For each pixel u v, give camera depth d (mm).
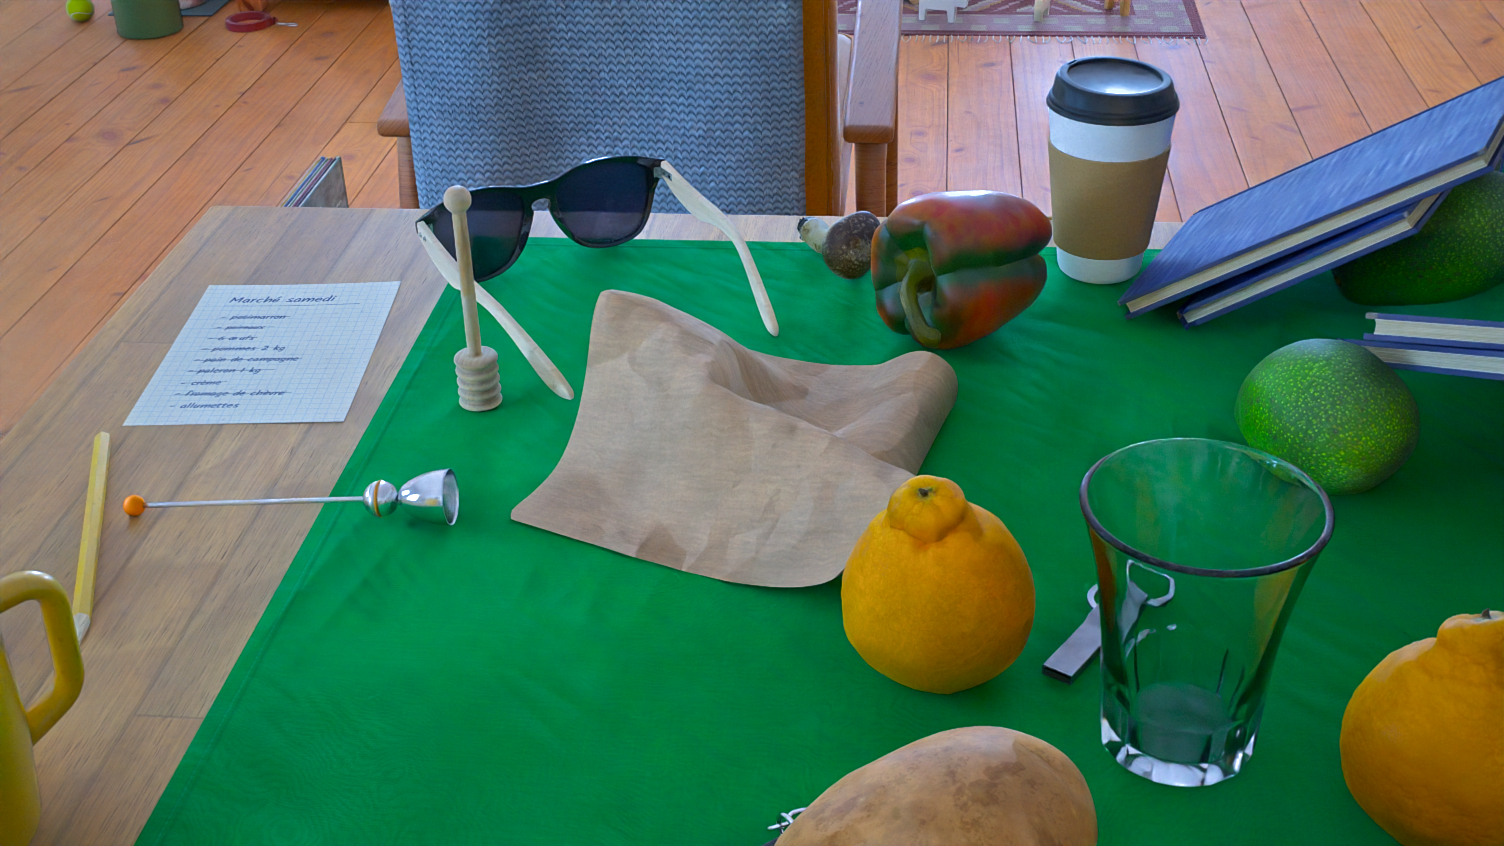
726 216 1016
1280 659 652
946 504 607
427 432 811
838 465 700
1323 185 864
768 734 623
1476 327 680
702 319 902
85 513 753
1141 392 825
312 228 1017
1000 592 609
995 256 836
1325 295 906
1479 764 526
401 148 2299
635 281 942
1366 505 738
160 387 858
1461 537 716
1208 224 929
